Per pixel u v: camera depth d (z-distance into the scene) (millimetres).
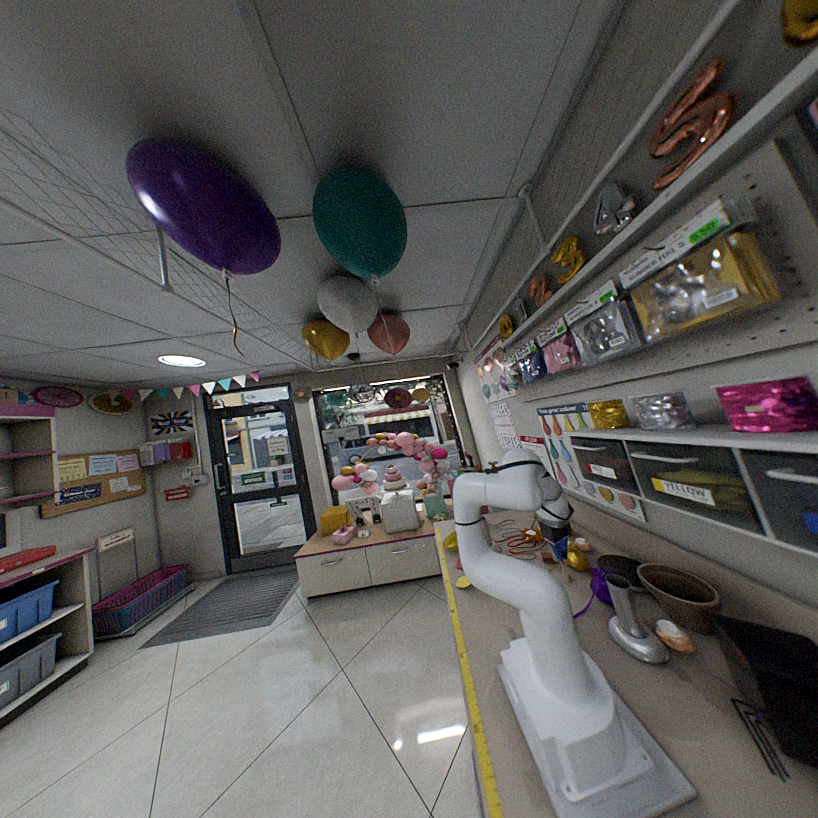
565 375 694
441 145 525
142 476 1895
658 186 362
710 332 354
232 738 819
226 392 2090
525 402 1005
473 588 576
